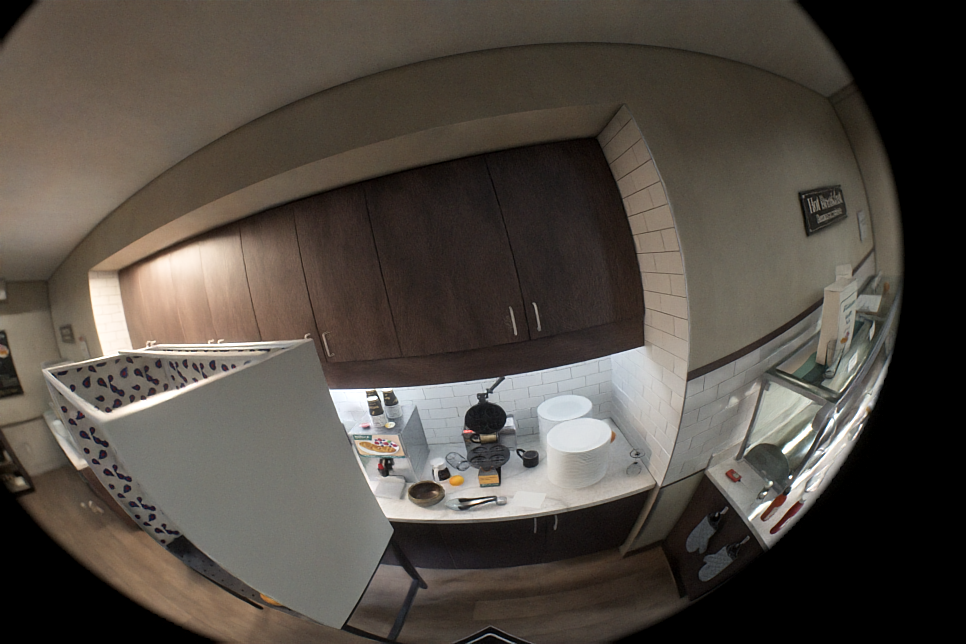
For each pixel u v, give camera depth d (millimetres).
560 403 1249
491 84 729
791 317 468
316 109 845
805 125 366
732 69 493
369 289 1089
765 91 444
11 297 1129
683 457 560
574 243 939
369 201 1092
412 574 677
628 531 611
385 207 1078
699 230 600
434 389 1463
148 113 612
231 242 1237
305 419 632
